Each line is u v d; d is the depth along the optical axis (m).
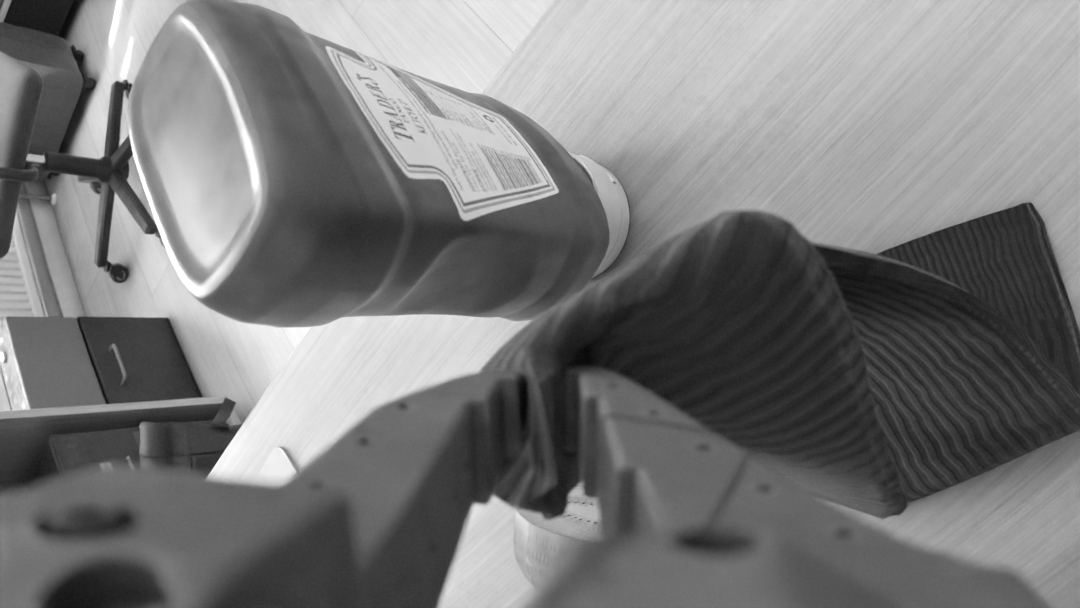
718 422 0.125
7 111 1.384
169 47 0.163
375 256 0.158
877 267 0.148
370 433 0.076
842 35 0.237
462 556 0.320
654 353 0.106
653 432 0.076
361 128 0.160
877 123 0.231
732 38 0.259
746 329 0.102
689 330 0.101
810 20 0.243
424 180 0.174
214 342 1.700
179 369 1.724
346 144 0.152
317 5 1.535
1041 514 0.199
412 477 0.067
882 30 0.230
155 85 0.166
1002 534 0.205
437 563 0.072
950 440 0.195
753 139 0.254
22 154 1.425
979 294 0.208
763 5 0.252
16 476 1.290
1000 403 0.181
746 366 0.108
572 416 0.099
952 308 0.163
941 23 0.219
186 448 1.072
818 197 0.241
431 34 1.344
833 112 0.239
